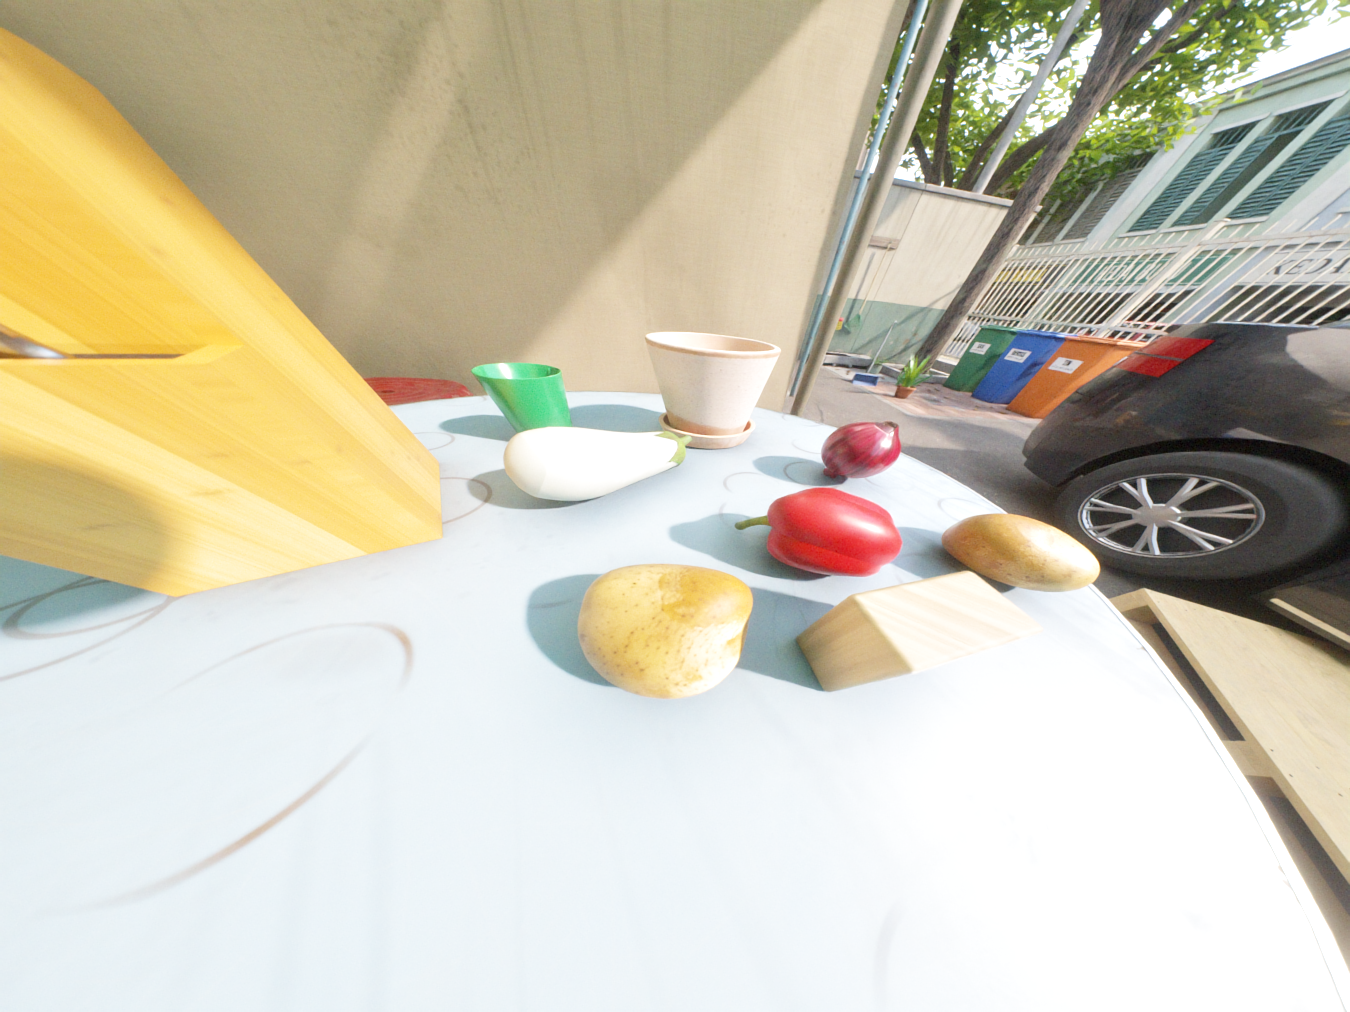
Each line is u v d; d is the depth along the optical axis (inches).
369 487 6.18
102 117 4.38
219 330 4.54
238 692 4.89
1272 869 4.35
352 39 18.32
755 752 4.89
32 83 3.63
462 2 17.87
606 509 9.69
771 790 4.53
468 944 3.27
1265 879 4.26
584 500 9.97
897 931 3.61
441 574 7.10
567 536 8.52
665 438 10.72
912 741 5.23
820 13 18.77
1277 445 39.94
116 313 4.05
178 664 5.13
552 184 23.86
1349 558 30.61
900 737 5.26
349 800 4.05
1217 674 29.74
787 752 4.93
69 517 4.51
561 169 23.20
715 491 11.18
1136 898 4.00
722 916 3.58
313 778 4.18
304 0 17.22
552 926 3.41
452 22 18.35
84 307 3.91
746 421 13.99
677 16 18.45
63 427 3.82
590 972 3.21
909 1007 3.22
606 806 4.23
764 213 25.82
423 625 6.07
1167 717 5.98
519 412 11.20
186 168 21.52
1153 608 36.90
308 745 4.45
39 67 3.83
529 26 18.45
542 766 4.51
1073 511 52.06
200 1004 2.89
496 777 4.37
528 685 5.37
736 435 13.51
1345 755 24.70
